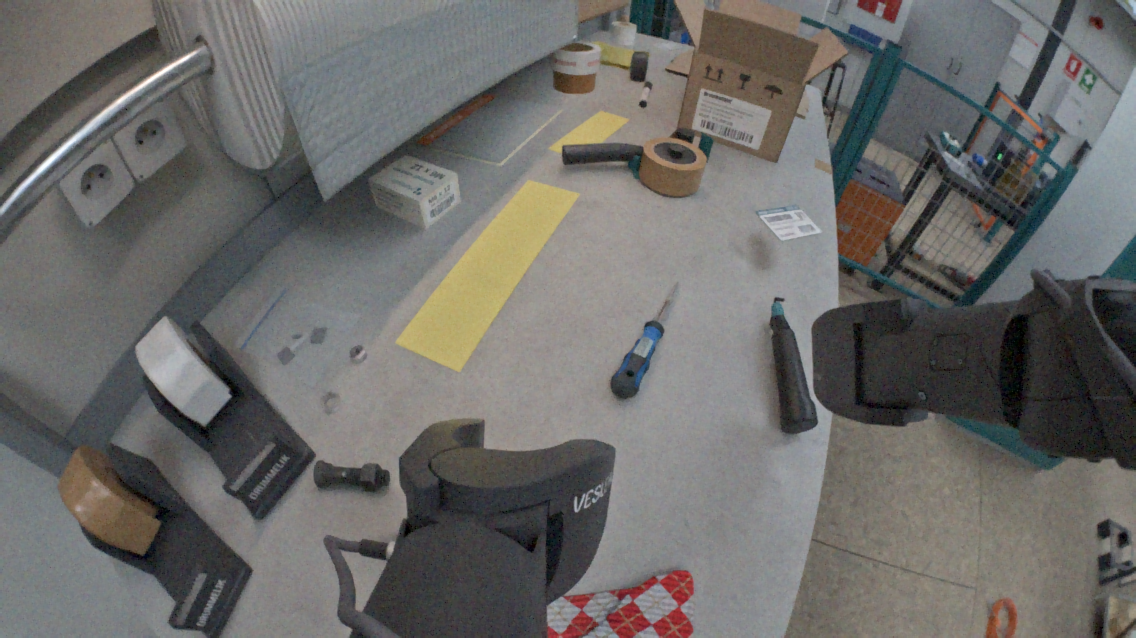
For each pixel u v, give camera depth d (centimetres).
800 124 84.8
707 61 61.6
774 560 31.0
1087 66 123.6
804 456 37.0
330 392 38.9
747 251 54.4
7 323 17.2
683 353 44.0
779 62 55.0
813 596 99.1
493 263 50.5
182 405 27.4
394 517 32.4
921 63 226.3
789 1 119.4
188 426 29.6
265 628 24.5
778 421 39.3
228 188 43.5
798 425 36.5
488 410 39.2
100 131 15.5
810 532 32.3
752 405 40.4
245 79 22.1
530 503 16.8
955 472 120.3
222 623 22.9
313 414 37.5
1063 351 8.4
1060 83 158.9
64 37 12.5
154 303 37.9
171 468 31.5
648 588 28.8
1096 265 57.9
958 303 144.5
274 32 18.5
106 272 29.7
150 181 31.9
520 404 39.7
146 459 29.5
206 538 26.8
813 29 120.1
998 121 85.7
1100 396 6.4
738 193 62.9
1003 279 110.1
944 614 87.0
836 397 27.1
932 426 133.6
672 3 153.6
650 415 39.5
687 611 27.4
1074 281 8.0
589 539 20.9
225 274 45.1
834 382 27.4
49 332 23.2
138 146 26.6
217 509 30.1
